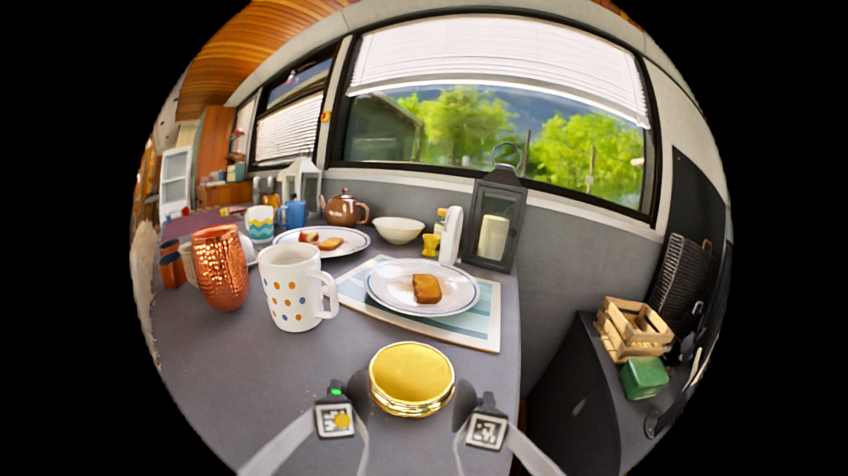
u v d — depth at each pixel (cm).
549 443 33.4
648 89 26.6
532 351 66.1
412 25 52.6
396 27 54.7
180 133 110.4
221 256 15.9
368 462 8.6
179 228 38.8
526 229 58.4
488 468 8.7
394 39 58.2
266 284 17.7
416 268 41.6
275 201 56.0
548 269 58.4
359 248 46.6
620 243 47.3
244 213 74.7
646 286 44.8
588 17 22.4
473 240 50.0
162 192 45.4
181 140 120.7
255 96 98.6
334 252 45.9
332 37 61.7
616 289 50.2
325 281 19.9
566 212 52.4
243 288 19.6
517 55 45.7
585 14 21.8
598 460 12.0
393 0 42.2
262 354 15.4
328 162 78.5
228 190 91.9
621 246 47.3
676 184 31.9
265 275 17.3
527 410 62.7
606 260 50.3
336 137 76.3
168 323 8.9
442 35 52.5
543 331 63.0
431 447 10.9
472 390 10.4
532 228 57.7
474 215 48.5
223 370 10.6
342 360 18.6
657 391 15.1
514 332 27.0
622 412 17.1
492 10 39.4
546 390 56.1
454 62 54.8
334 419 6.7
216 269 15.3
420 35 53.5
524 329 65.5
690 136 20.4
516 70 49.0
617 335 34.3
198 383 6.7
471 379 18.6
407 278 37.9
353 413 7.8
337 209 61.7
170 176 55.5
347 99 73.3
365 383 9.7
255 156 110.7
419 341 23.8
